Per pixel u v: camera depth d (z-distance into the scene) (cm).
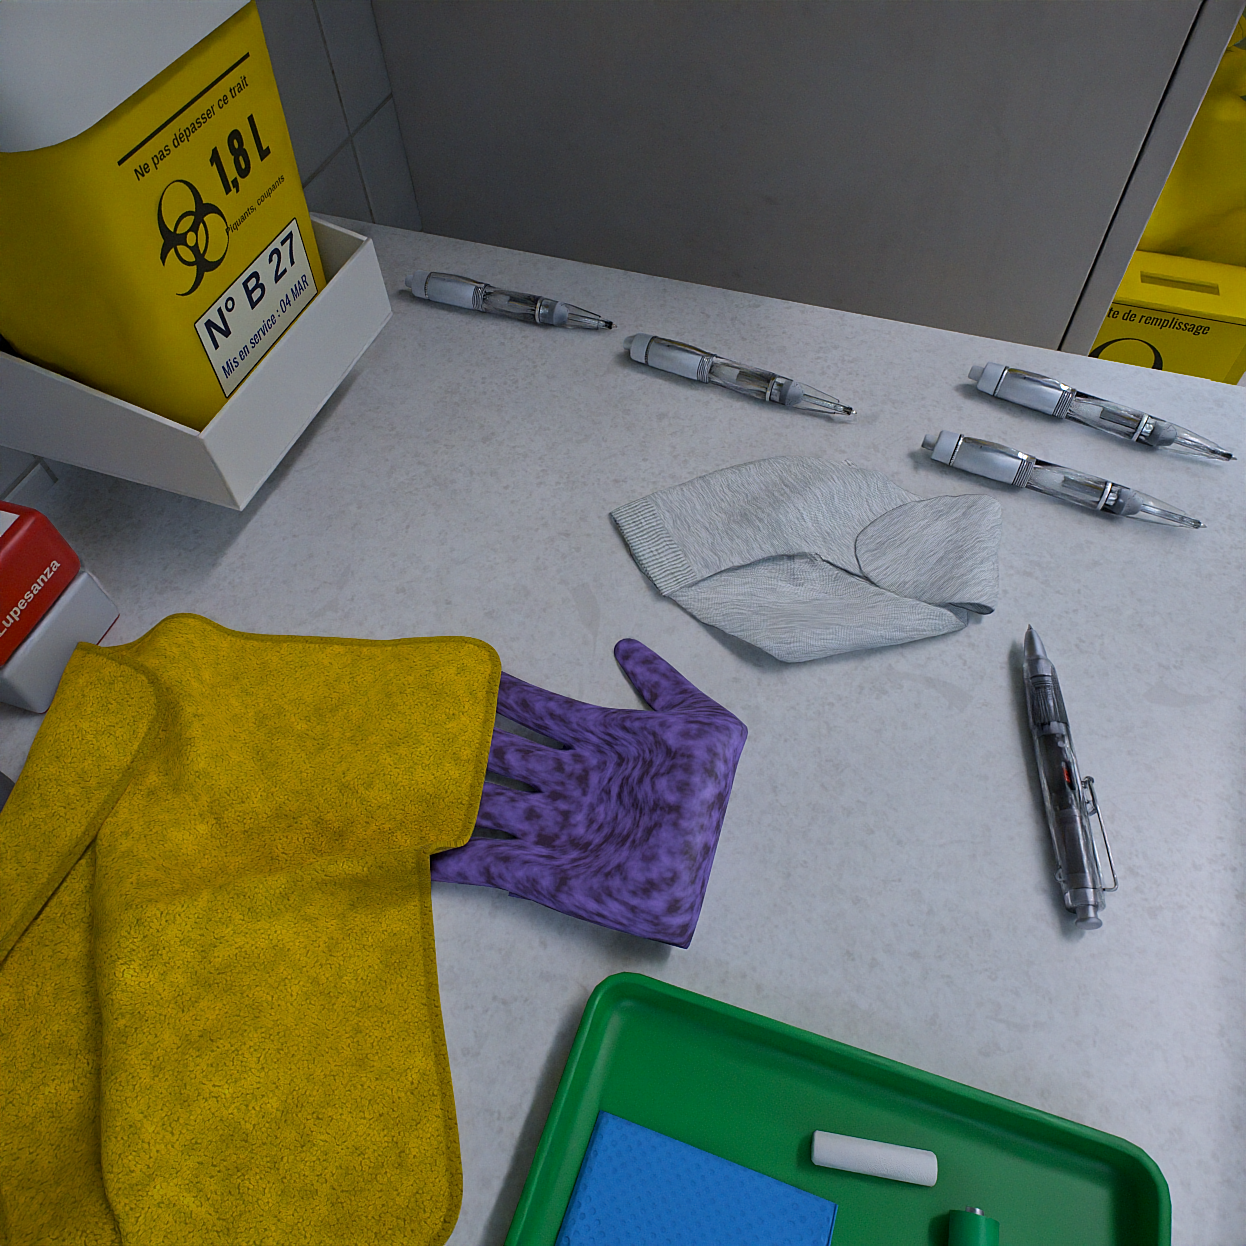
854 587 43.2
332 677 42.3
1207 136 112.3
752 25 57.4
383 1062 32.9
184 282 37.3
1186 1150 30.9
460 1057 33.3
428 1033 33.6
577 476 49.1
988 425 50.1
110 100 31.2
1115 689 40.7
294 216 42.7
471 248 60.9
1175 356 132.0
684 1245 29.5
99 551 47.3
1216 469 47.8
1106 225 59.4
